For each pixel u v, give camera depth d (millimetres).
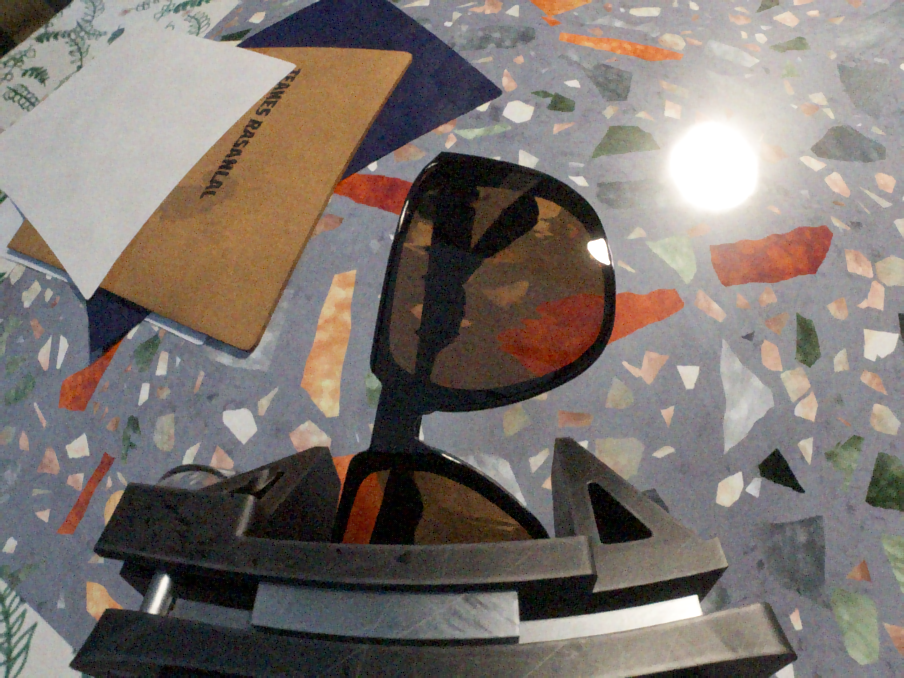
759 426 189
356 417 212
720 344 204
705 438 191
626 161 243
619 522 103
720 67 264
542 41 283
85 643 53
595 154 246
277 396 220
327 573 65
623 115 254
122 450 219
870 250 209
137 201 271
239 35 333
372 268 236
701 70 264
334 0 331
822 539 167
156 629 55
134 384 232
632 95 259
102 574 197
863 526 166
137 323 245
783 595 162
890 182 222
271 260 240
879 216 215
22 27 1685
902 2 268
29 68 374
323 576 65
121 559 67
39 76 367
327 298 234
